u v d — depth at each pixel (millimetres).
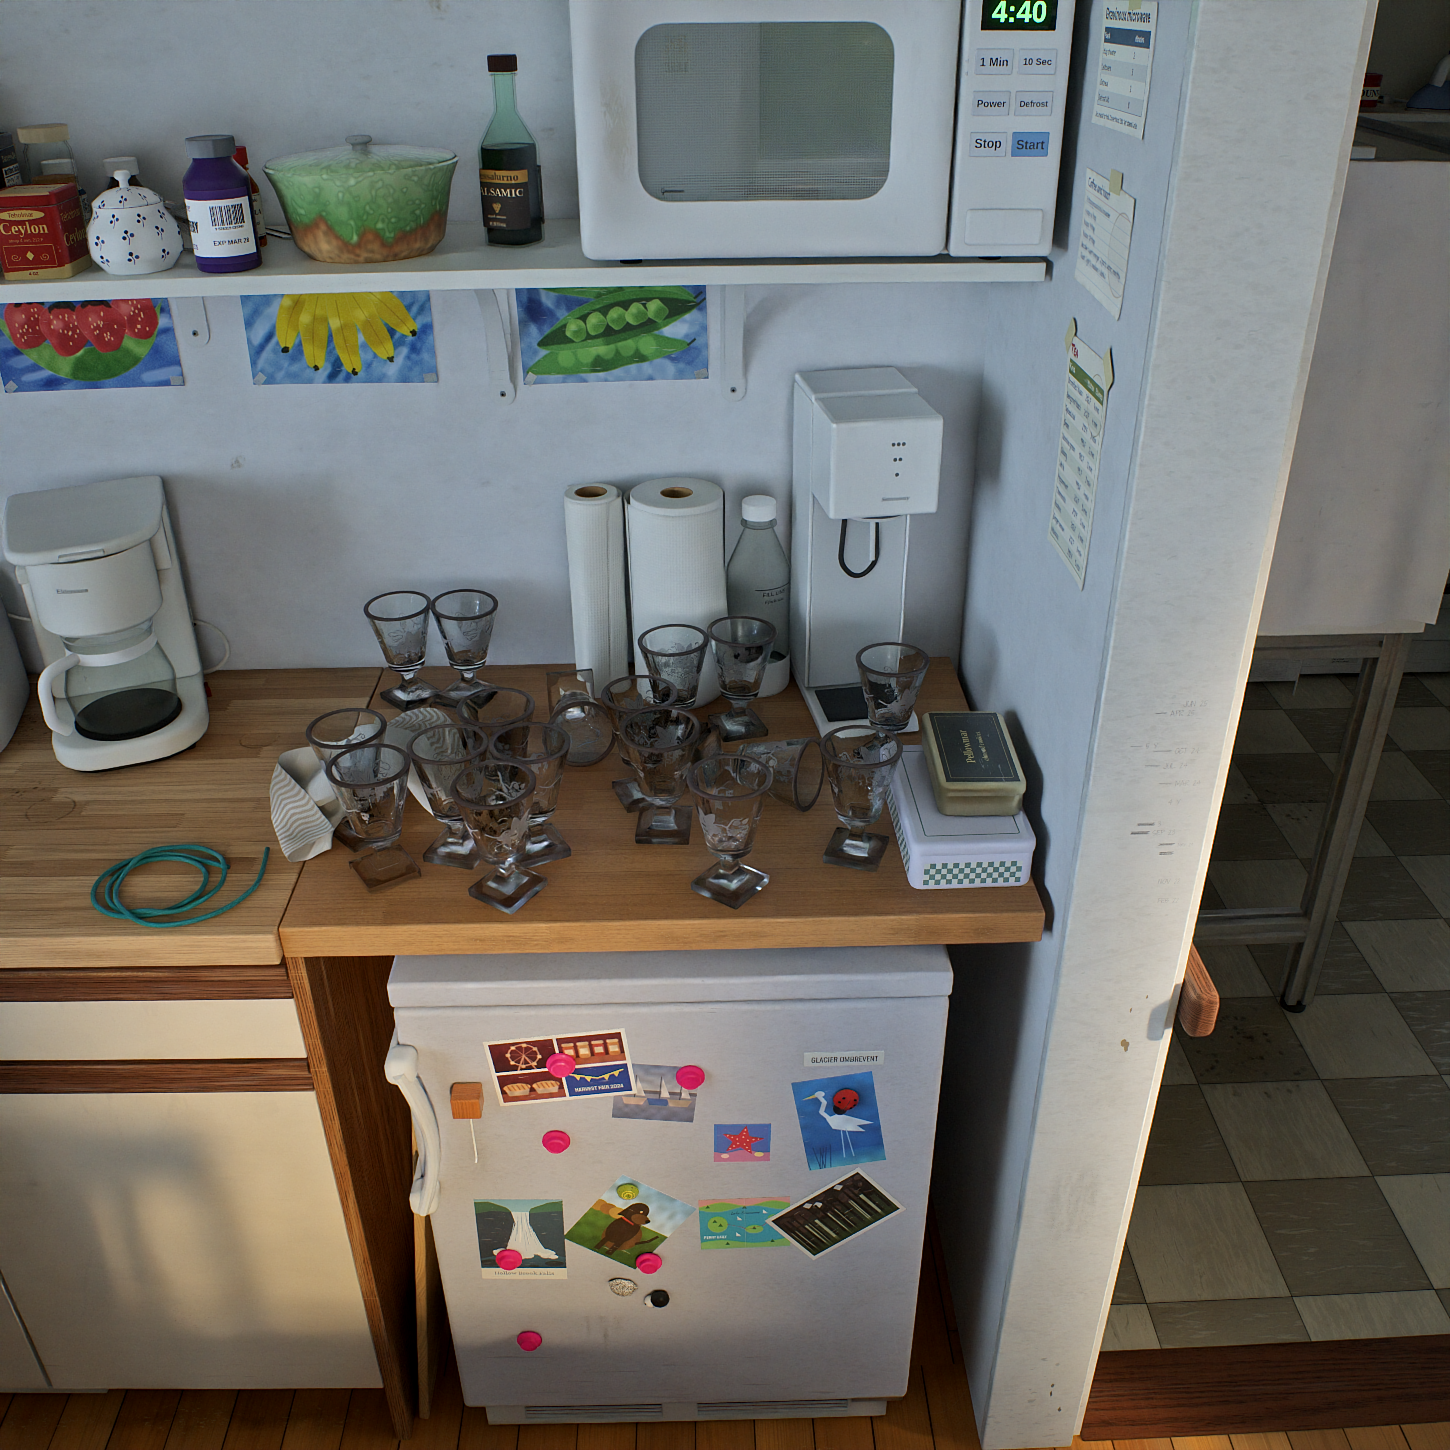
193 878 1479
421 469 1773
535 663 1920
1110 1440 1852
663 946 1425
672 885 1463
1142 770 1287
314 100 1546
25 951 1398
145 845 1535
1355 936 2802
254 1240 1657
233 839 1544
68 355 1684
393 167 1339
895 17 1210
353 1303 1720
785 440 1764
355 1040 1632
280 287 1362
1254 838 3116
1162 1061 1501
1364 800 2356
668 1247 1640
